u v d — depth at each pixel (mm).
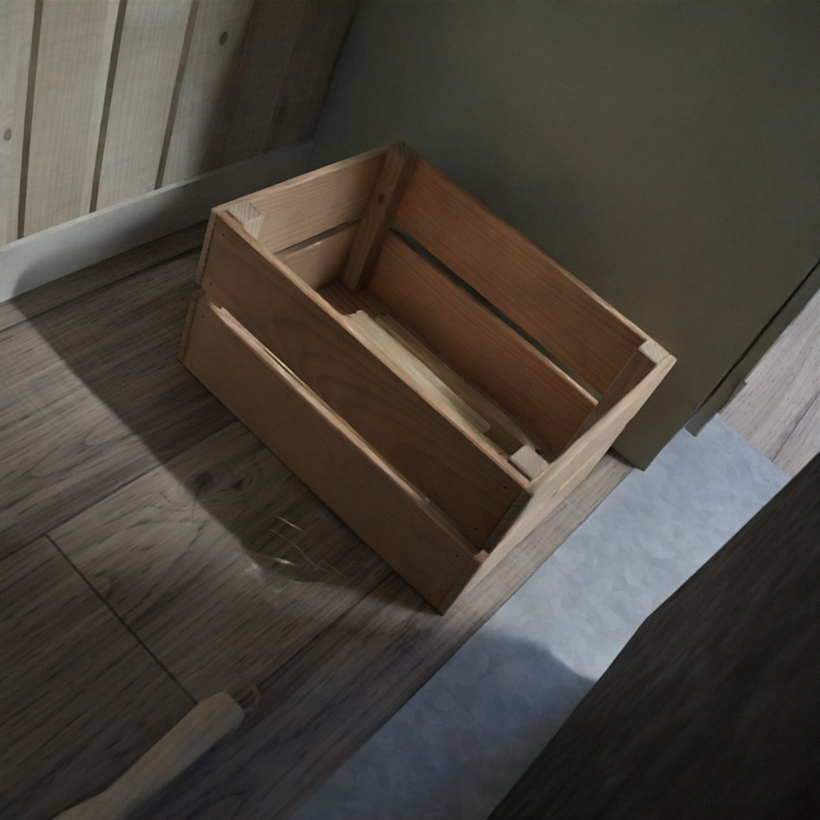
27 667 651
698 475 1045
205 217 1042
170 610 723
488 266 927
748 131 780
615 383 863
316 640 751
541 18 855
